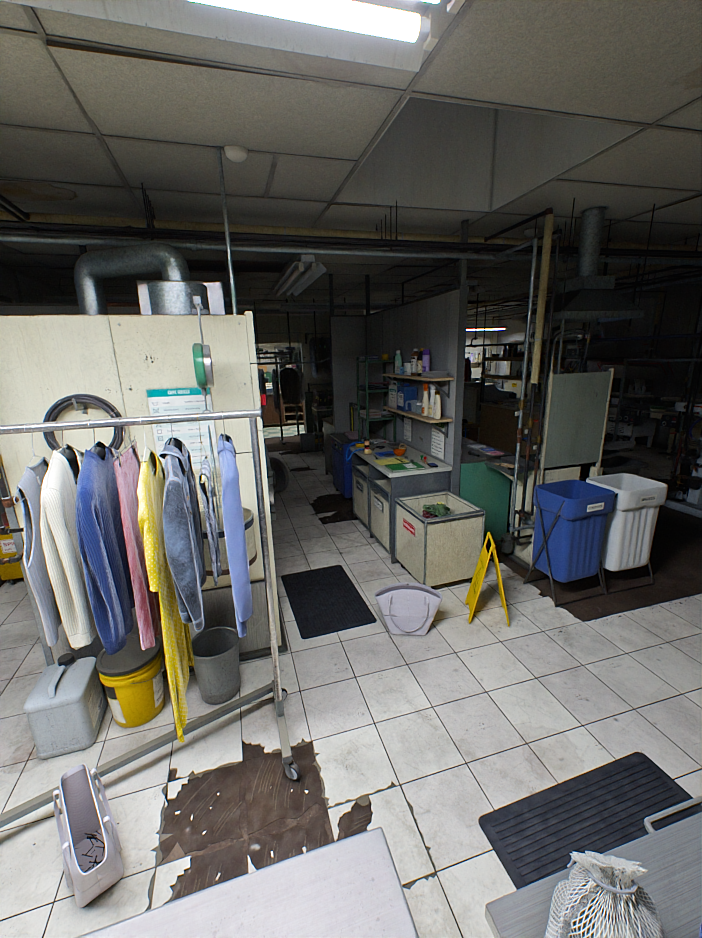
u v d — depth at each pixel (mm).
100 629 1432
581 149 2274
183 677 1809
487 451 3948
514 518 3417
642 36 1364
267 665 2562
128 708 2120
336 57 946
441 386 3705
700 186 2692
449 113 2799
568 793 1773
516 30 1321
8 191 2382
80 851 1628
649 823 910
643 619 2885
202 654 2395
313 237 2665
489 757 1944
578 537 2944
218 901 587
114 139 1904
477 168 2941
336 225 3183
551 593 3225
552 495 2958
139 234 2568
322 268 3306
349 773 1890
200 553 1793
